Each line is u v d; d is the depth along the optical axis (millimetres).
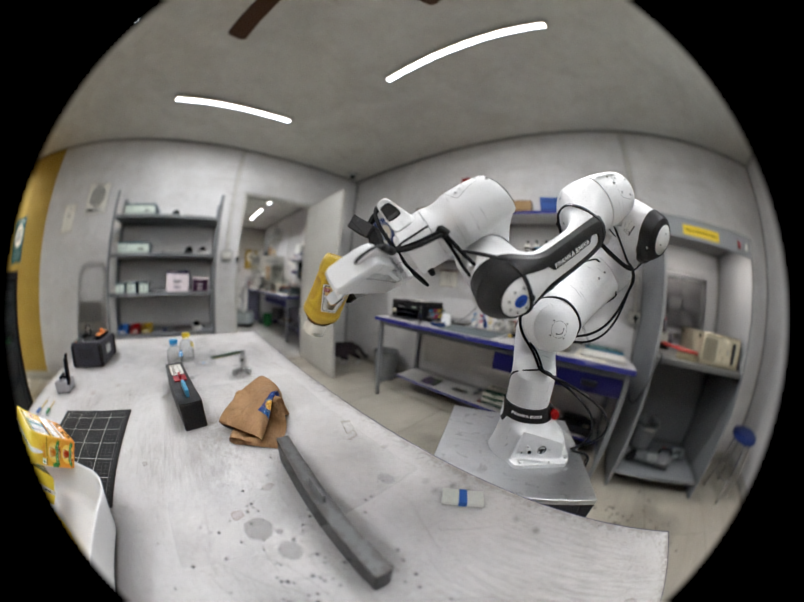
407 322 1930
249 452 318
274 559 147
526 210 1605
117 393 302
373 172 2984
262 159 2273
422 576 154
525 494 363
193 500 180
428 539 208
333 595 120
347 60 1002
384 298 3027
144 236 1484
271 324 5081
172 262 1795
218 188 1996
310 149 2306
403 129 1922
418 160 2546
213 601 59
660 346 930
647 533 102
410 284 2727
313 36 726
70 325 817
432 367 2558
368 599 122
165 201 1575
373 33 757
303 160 2571
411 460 366
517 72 923
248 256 6447
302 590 118
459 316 2315
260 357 784
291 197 2679
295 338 4095
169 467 211
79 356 279
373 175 3085
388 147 2296
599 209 280
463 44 769
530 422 466
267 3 280
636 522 495
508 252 299
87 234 883
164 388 418
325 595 119
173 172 1540
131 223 1298
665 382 992
